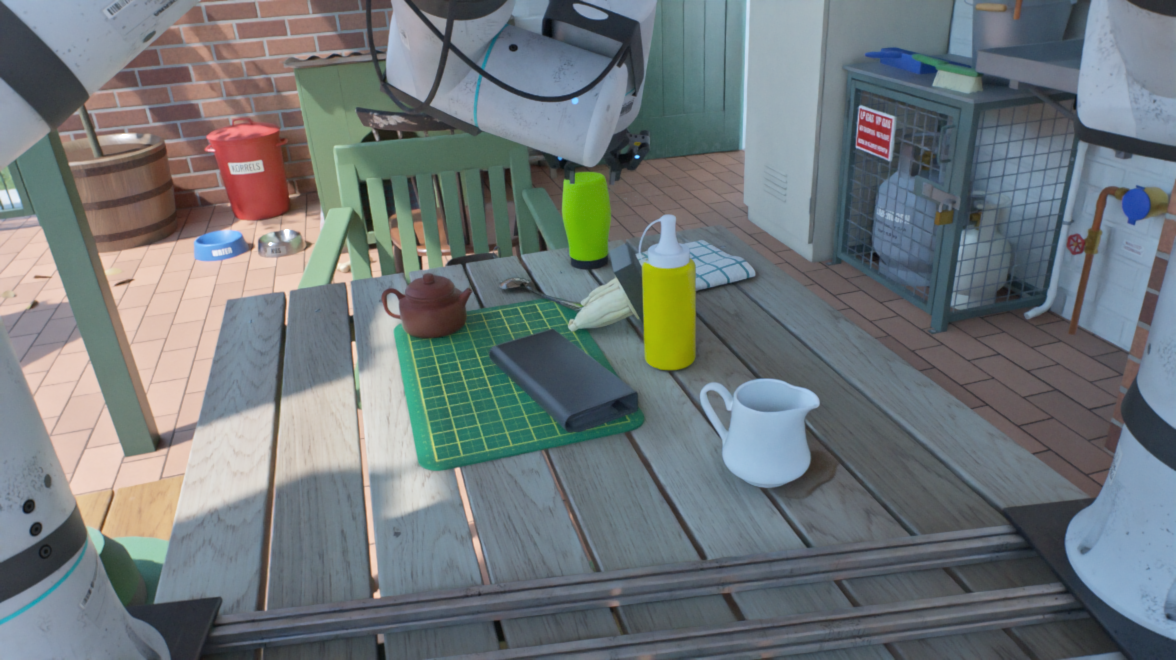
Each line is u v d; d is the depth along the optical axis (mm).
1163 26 421
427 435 884
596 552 714
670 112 4507
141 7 363
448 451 855
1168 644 567
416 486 810
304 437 897
